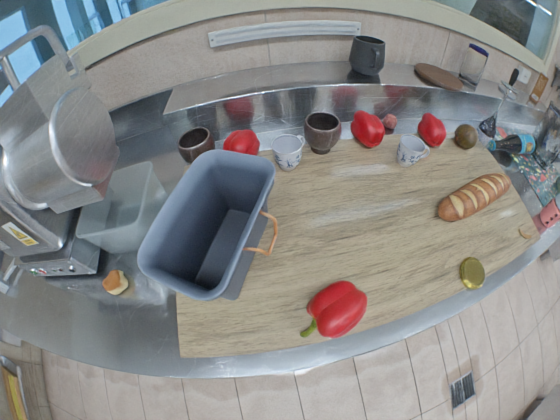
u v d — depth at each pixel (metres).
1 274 0.298
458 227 0.393
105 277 0.367
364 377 0.901
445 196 0.438
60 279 0.356
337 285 0.297
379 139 0.488
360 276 0.360
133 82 0.495
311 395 0.871
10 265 0.333
